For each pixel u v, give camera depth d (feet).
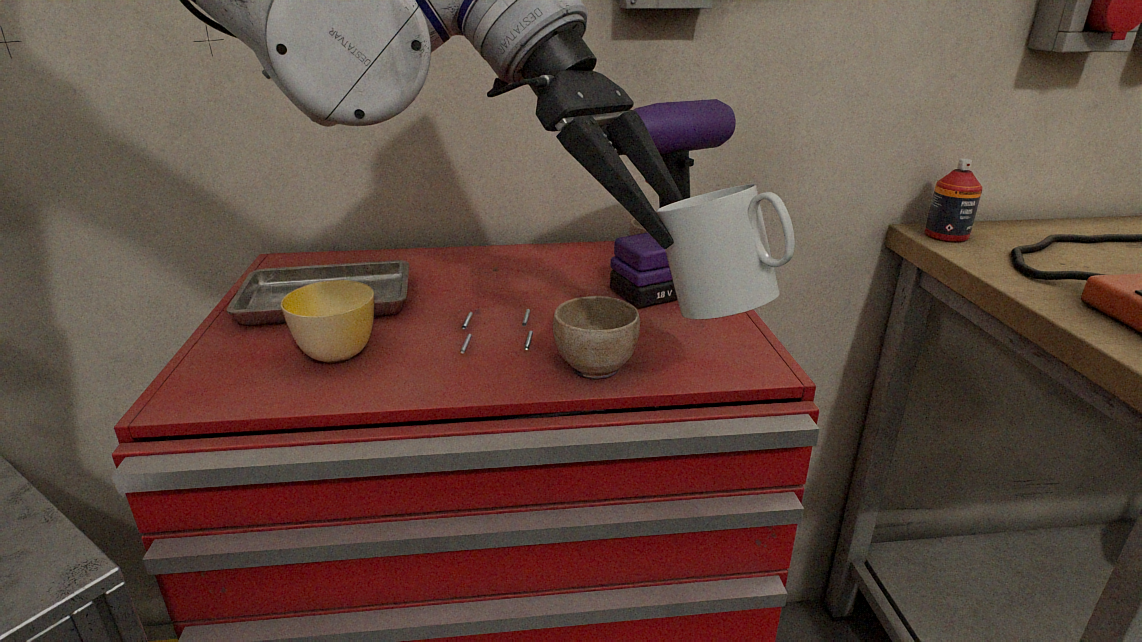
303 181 3.377
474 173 3.451
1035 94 3.588
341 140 3.312
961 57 3.461
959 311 3.452
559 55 1.818
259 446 2.070
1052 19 3.304
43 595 1.739
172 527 2.165
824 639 4.800
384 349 2.501
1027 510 4.943
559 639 2.580
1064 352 2.665
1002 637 4.132
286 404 2.173
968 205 3.453
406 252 3.410
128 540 4.205
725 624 2.644
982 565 4.644
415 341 2.558
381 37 1.377
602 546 2.398
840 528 4.819
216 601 2.317
